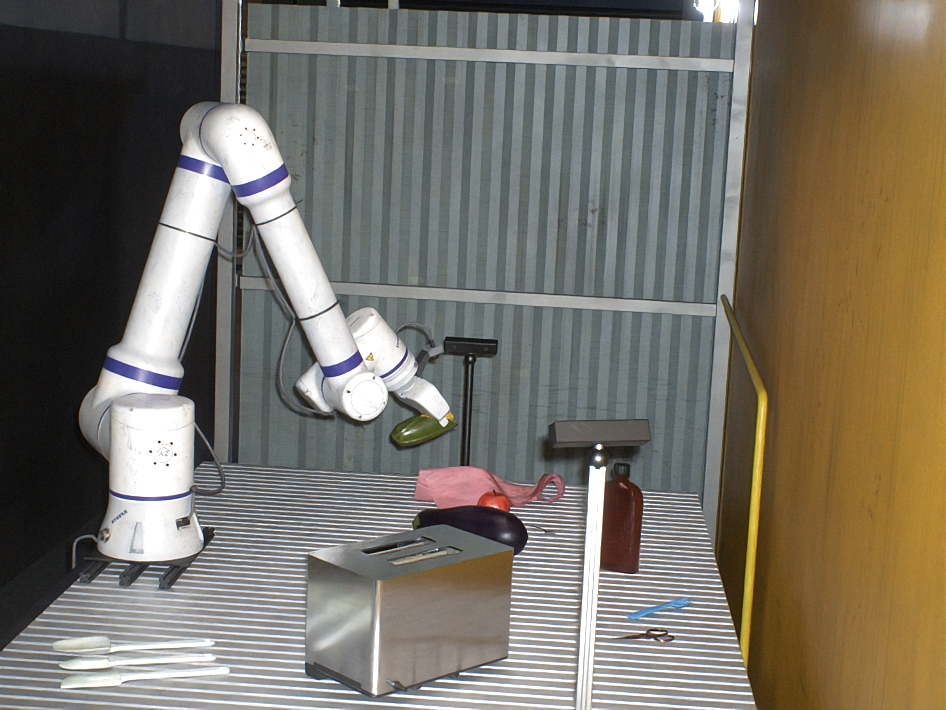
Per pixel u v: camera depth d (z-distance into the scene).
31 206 5.576
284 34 4.896
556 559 3.118
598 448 1.918
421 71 4.885
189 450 2.942
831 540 2.295
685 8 16.259
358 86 4.896
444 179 4.918
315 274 3.067
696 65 4.740
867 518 1.974
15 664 2.434
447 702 2.361
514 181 4.888
